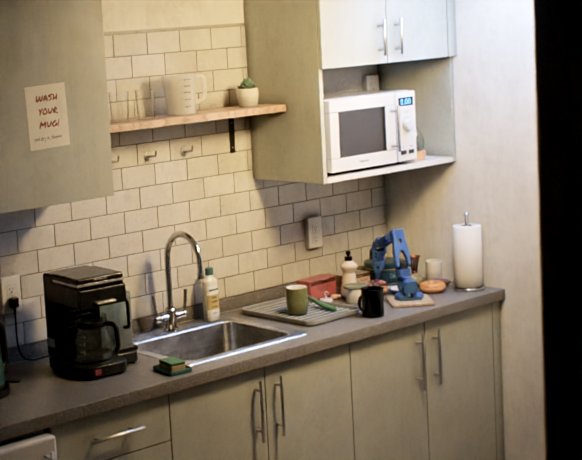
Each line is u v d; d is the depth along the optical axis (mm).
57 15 4070
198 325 4787
